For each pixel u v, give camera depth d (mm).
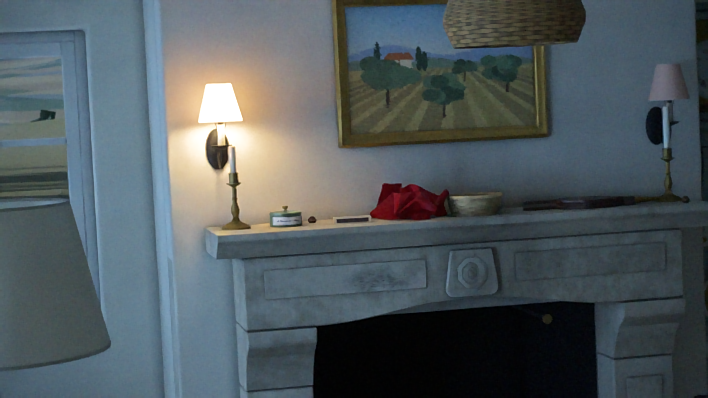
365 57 5392
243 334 5161
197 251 5307
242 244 5006
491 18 3975
